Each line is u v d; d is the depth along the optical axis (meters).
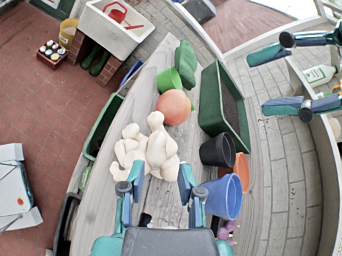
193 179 0.124
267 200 0.406
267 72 0.701
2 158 0.343
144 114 0.292
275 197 0.387
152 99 0.321
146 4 0.761
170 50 0.451
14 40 0.462
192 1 2.138
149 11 0.814
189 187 0.112
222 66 0.560
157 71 0.363
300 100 0.082
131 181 0.112
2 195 0.253
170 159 0.239
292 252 0.195
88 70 1.068
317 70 0.320
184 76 0.378
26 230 0.362
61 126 0.815
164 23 0.894
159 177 0.260
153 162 0.172
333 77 0.306
